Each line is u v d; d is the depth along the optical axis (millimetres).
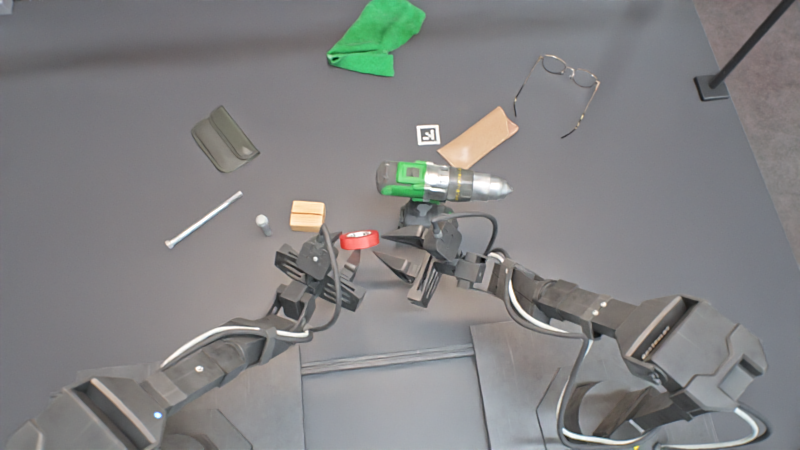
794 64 2183
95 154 1156
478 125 1176
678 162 1170
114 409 560
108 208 1112
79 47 1254
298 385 967
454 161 1155
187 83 1223
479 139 1162
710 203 1136
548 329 699
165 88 1218
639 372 583
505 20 1301
